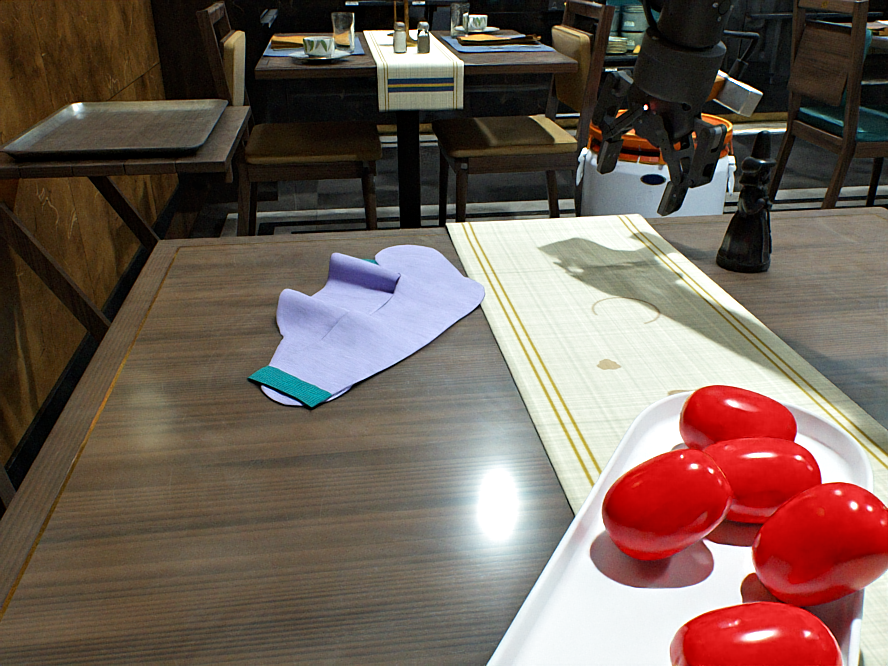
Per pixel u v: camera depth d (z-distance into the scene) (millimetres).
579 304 759
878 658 385
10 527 474
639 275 824
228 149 1415
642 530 398
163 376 638
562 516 481
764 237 823
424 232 950
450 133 2717
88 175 1324
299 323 709
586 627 381
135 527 474
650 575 411
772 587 380
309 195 3735
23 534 469
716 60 725
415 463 530
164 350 678
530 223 965
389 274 774
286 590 427
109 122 1603
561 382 624
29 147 1410
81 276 2193
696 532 398
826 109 3047
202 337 700
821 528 363
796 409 524
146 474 521
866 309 748
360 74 2220
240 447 548
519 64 2265
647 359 659
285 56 2392
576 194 2718
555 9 4693
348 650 391
